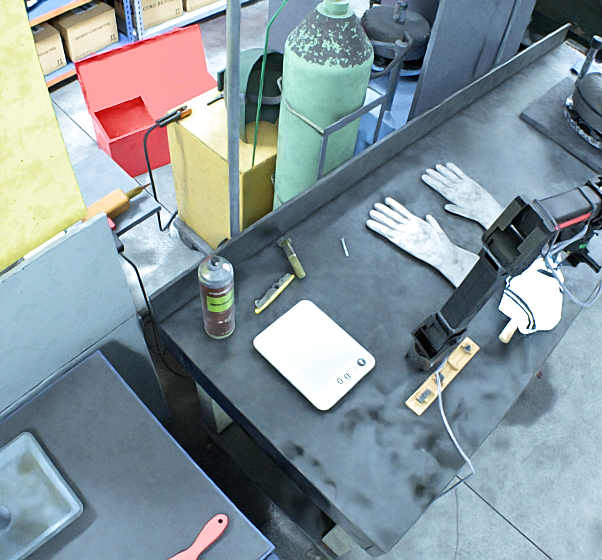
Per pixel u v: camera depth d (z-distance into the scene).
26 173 0.829
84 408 1.003
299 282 1.261
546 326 1.229
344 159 1.527
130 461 0.955
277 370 1.132
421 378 1.145
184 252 2.344
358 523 0.964
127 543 0.869
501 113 1.710
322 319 1.189
